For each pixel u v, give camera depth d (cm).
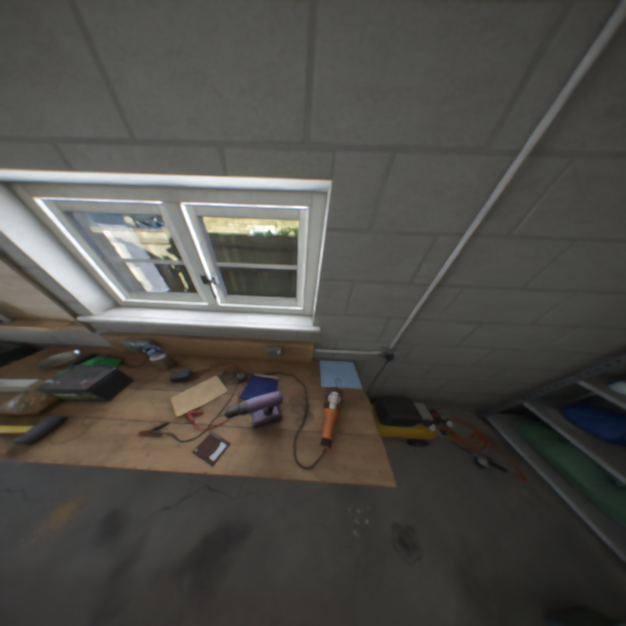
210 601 67.4
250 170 43.2
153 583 70.4
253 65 32.5
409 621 65.2
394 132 37.6
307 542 81.3
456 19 28.5
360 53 31.1
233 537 81.9
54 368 85.1
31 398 64.2
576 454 99.9
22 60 33.4
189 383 81.0
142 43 31.5
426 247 54.3
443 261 57.1
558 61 30.7
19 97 36.7
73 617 63.7
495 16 28.1
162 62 32.8
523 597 70.5
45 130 40.0
